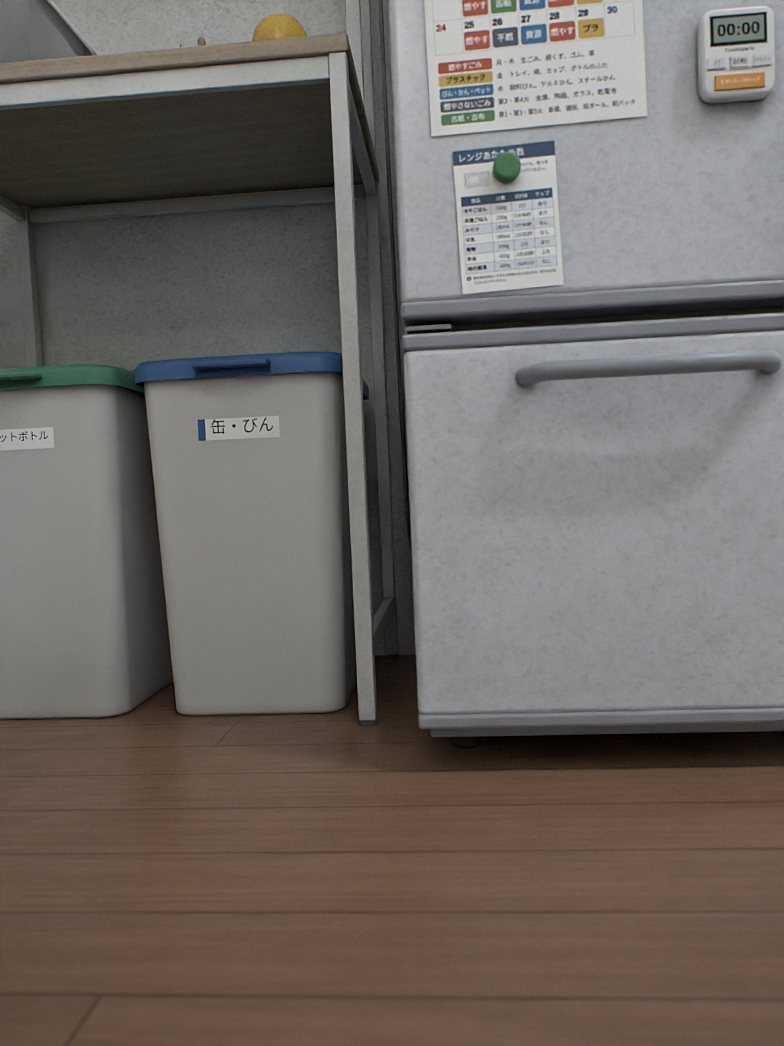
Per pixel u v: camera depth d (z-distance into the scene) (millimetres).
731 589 761
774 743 851
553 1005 439
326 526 1019
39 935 533
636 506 763
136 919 548
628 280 752
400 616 1388
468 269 762
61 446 1034
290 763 853
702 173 742
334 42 930
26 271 1370
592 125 747
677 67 738
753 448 752
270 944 511
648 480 761
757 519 755
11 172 1229
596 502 766
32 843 679
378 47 1338
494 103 751
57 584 1050
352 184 946
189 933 528
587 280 755
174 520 1031
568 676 777
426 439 775
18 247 1369
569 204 752
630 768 795
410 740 914
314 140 1163
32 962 502
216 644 1041
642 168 746
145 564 1144
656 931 507
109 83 958
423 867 606
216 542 1029
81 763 882
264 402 1009
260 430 1011
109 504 1045
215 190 1336
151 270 1388
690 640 766
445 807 718
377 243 1322
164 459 1025
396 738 924
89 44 1375
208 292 1383
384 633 1358
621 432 760
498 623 779
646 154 745
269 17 993
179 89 953
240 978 476
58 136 1115
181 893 582
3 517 1048
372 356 1334
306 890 578
